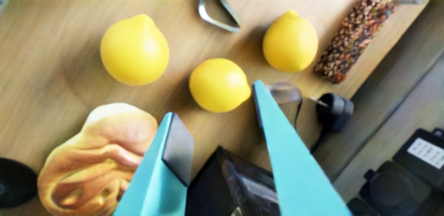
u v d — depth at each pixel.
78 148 0.254
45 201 0.260
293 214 0.062
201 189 0.323
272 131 0.088
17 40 0.235
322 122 0.371
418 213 0.295
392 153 0.384
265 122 0.093
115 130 0.256
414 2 0.325
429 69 0.407
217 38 0.291
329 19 0.325
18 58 0.241
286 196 0.067
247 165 0.340
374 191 0.328
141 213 0.082
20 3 0.225
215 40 0.291
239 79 0.260
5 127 0.260
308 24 0.264
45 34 0.240
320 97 0.363
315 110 0.378
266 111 0.098
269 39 0.270
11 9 0.225
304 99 0.363
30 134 0.270
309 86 0.357
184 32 0.277
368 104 0.459
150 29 0.223
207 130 0.335
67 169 0.254
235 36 0.296
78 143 0.255
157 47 0.224
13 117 0.259
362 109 0.464
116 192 0.278
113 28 0.216
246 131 0.354
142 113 0.279
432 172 0.299
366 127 0.440
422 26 0.449
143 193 0.089
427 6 0.461
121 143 0.259
